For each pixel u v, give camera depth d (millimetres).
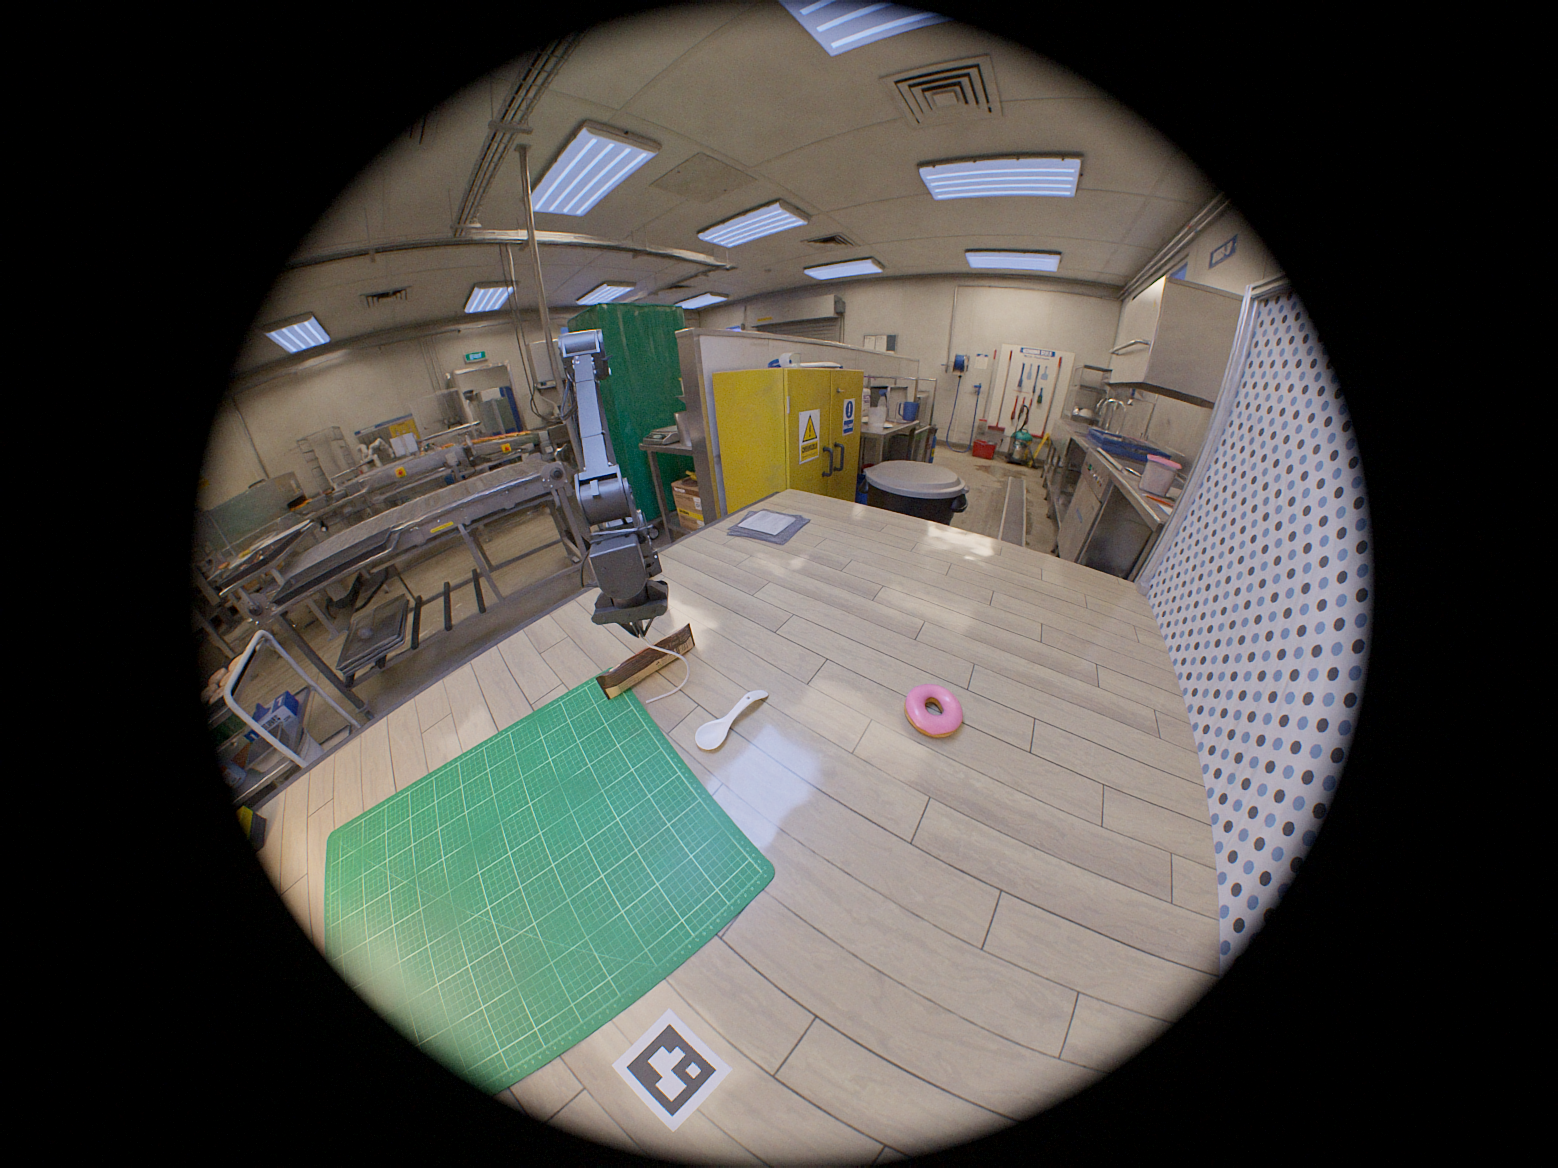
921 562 845
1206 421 1167
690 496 2026
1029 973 190
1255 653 276
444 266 1986
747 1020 189
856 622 659
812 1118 113
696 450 1656
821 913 273
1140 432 2232
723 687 535
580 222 2118
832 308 5170
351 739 380
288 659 664
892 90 867
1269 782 181
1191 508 537
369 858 235
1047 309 3541
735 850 329
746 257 3766
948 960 220
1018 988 182
